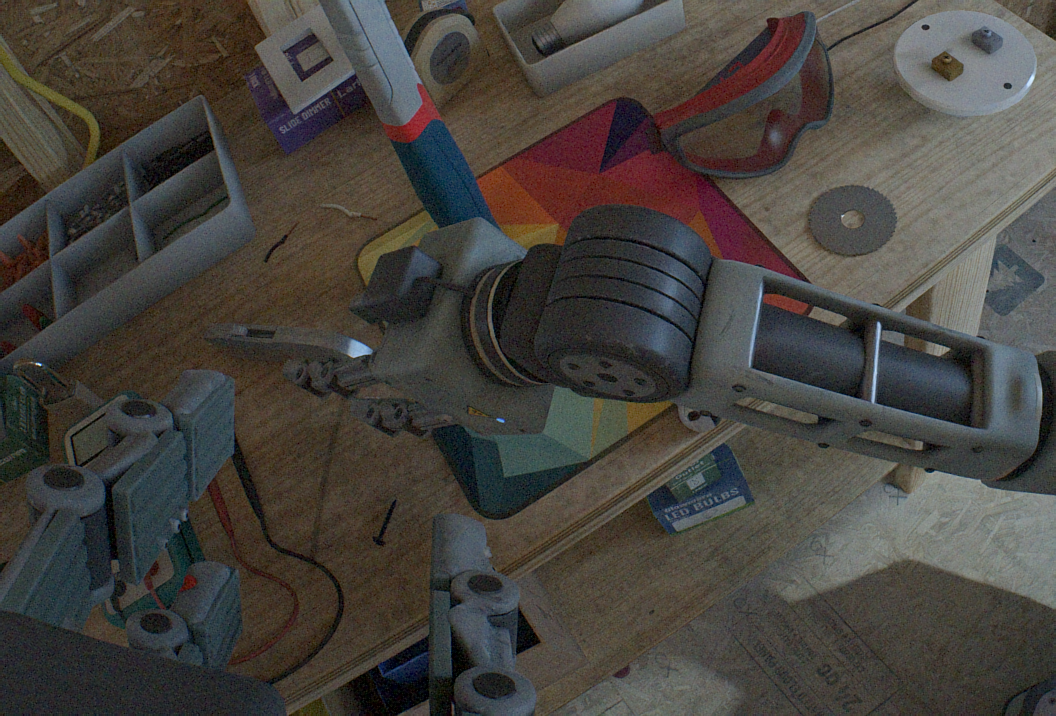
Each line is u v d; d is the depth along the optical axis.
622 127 0.674
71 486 0.089
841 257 0.586
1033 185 0.629
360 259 0.578
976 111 0.627
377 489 0.451
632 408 0.502
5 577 0.063
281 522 0.425
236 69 0.788
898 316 0.400
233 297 0.547
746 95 0.599
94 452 0.400
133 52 0.688
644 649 0.894
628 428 0.492
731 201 0.621
